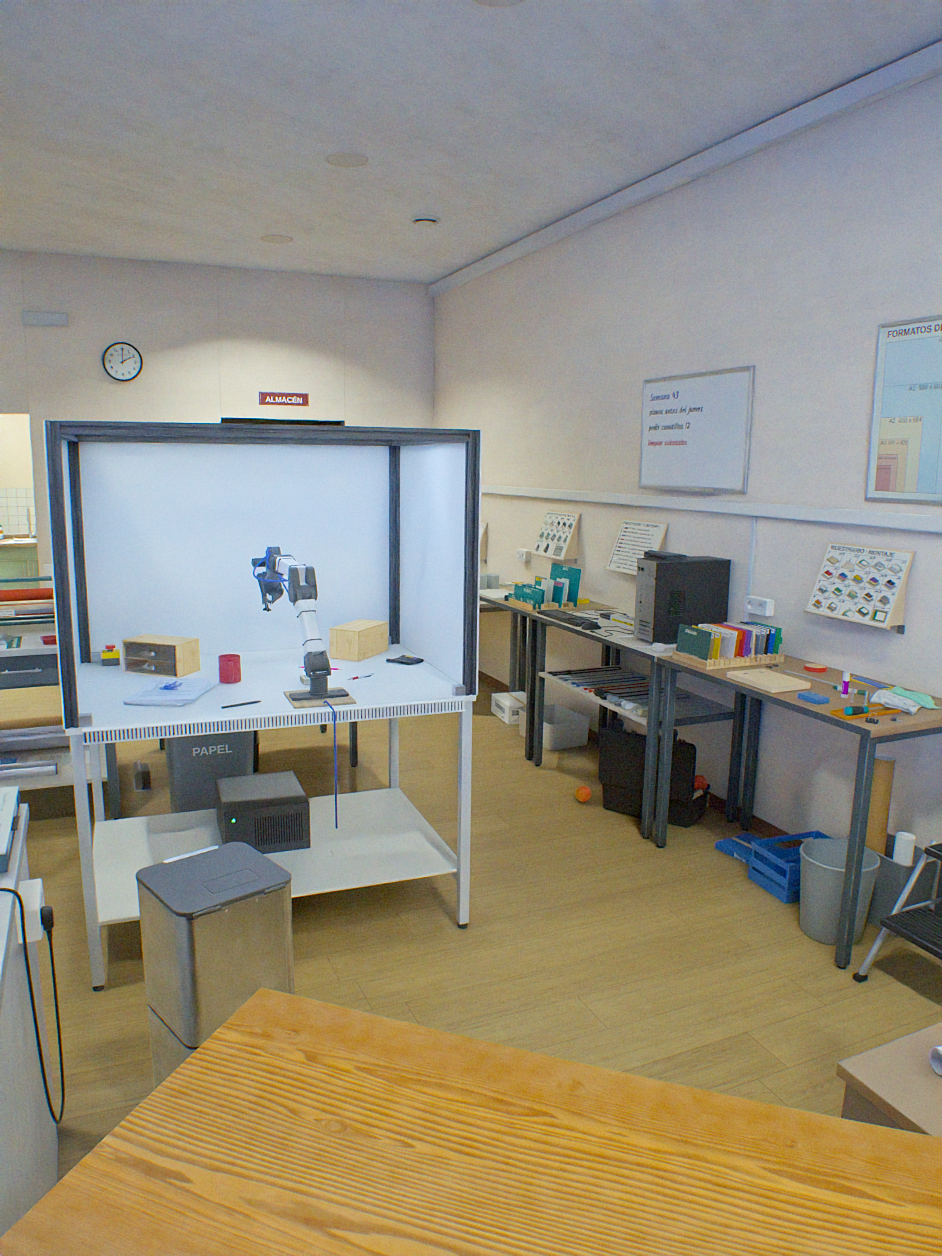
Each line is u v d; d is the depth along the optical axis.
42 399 6.573
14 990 1.631
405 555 3.866
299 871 3.253
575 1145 0.956
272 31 3.072
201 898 2.009
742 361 4.143
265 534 3.754
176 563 3.641
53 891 3.513
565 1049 2.610
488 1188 0.895
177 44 3.161
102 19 2.955
